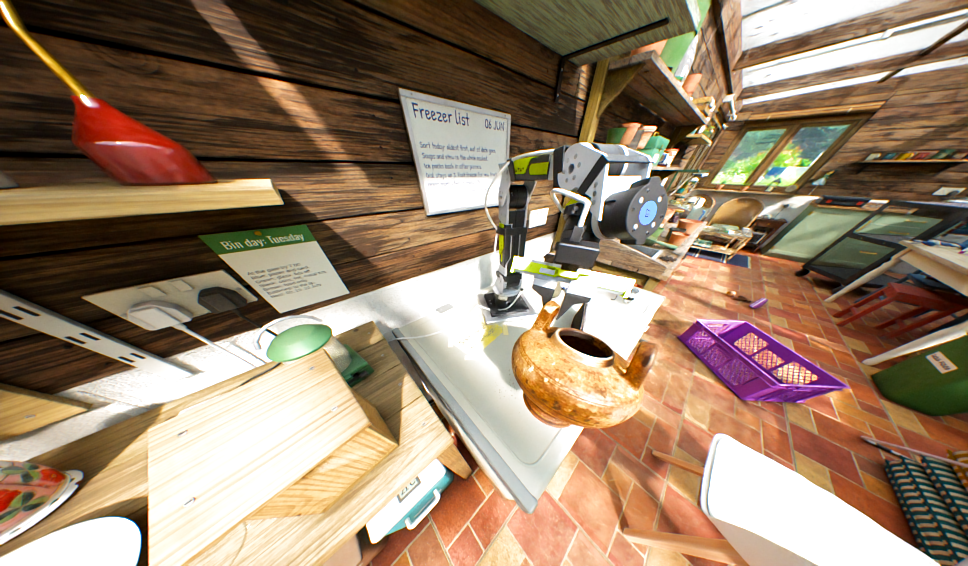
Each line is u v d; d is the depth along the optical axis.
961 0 1.138
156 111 0.257
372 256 0.542
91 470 0.305
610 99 0.723
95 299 0.291
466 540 0.752
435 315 0.682
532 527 0.781
